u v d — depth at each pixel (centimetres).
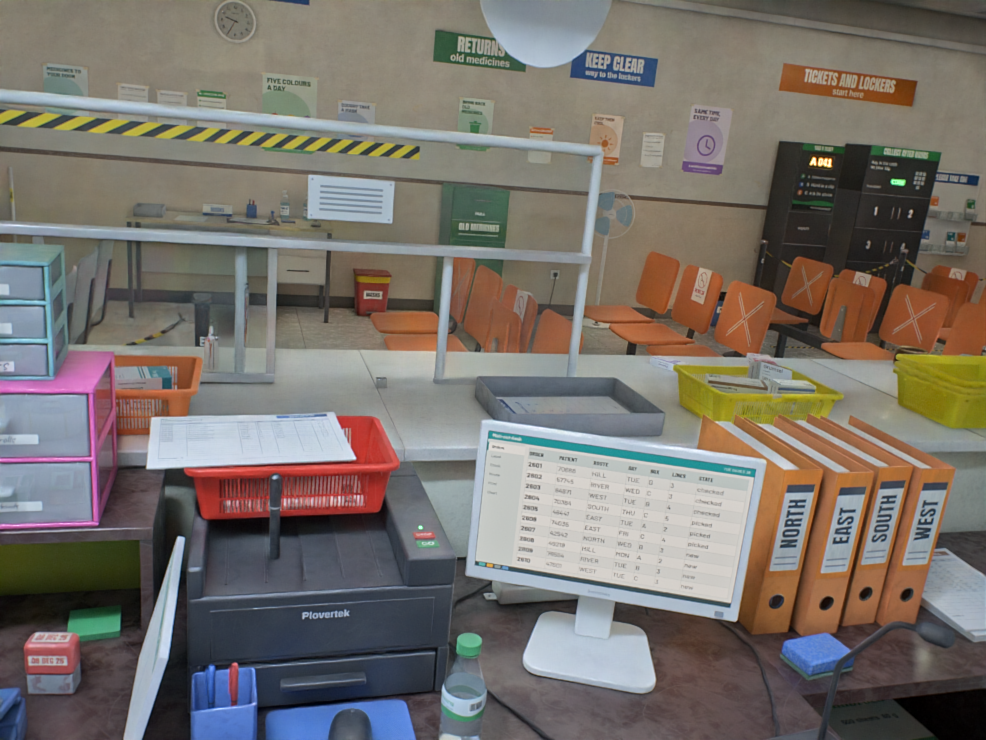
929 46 799.2
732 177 785.3
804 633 151.1
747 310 480.4
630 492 130.5
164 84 638.8
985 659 149.3
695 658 141.5
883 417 201.0
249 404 168.7
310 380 187.6
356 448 147.5
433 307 745.1
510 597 151.8
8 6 598.4
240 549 125.6
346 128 172.0
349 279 719.2
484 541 136.4
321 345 599.7
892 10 778.4
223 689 112.4
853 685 138.2
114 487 134.0
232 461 122.9
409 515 131.8
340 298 721.6
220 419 139.0
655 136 753.6
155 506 129.0
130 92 634.3
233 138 167.8
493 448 132.6
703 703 130.1
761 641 148.3
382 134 174.4
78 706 116.8
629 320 559.0
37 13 604.2
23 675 121.9
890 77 797.9
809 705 132.0
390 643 122.0
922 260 869.2
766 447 155.3
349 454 129.5
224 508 127.2
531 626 146.2
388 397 181.1
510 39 98.6
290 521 135.7
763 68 761.8
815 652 140.4
